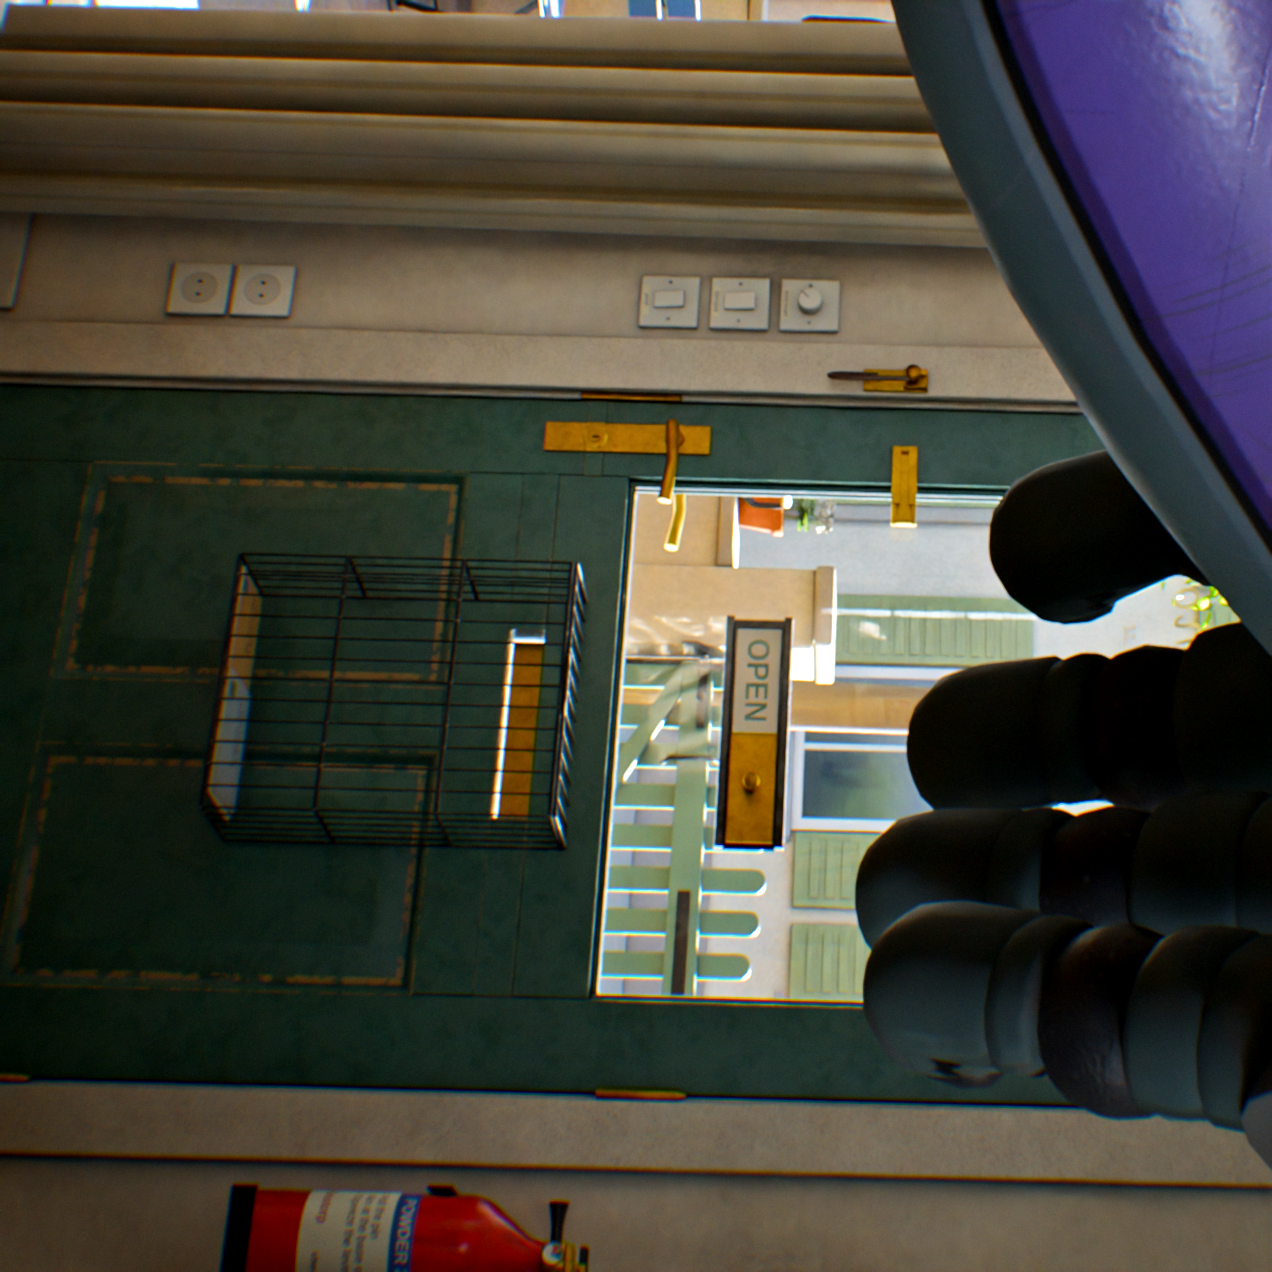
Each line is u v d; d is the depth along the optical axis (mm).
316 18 3489
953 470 3360
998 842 183
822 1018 3016
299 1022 3006
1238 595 103
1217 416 92
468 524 3314
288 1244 2745
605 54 3496
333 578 3280
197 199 3391
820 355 3416
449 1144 2922
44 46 3510
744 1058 2993
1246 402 91
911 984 164
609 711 3195
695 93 3423
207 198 3388
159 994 3019
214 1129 2927
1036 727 197
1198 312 88
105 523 3319
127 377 3396
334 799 3141
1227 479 95
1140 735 192
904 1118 2943
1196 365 90
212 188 3367
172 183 3465
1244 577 100
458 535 3309
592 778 3153
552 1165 2913
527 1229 2894
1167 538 201
